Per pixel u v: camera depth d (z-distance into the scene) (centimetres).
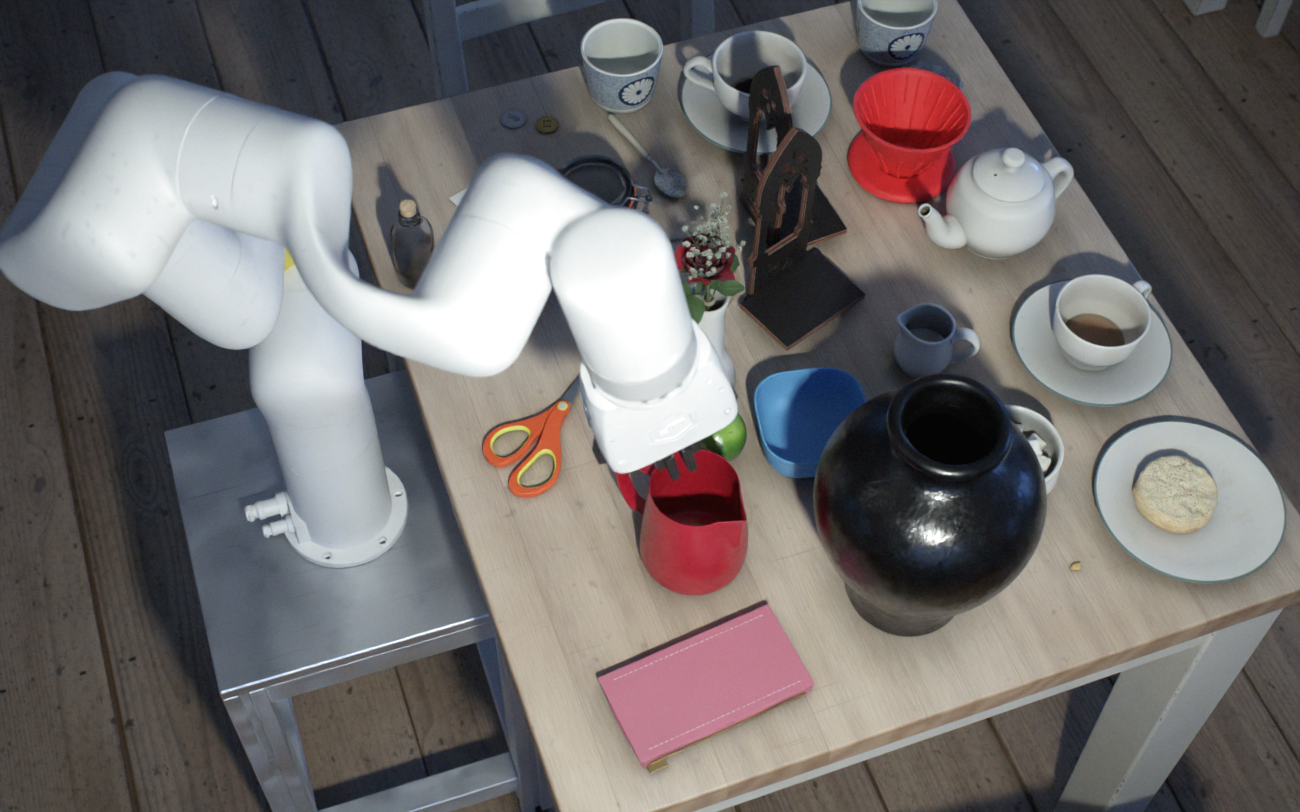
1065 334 153.3
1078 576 145.4
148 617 224.3
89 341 249.9
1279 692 221.7
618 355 104.6
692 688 137.1
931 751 215.9
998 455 122.6
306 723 216.2
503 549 145.7
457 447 151.5
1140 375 156.1
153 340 250.3
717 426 120.2
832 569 145.3
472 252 101.4
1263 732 218.5
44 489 235.2
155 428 241.4
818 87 175.9
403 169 170.5
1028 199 158.6
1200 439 152.4
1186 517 145.5
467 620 163.0
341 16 290.5
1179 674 160.2
